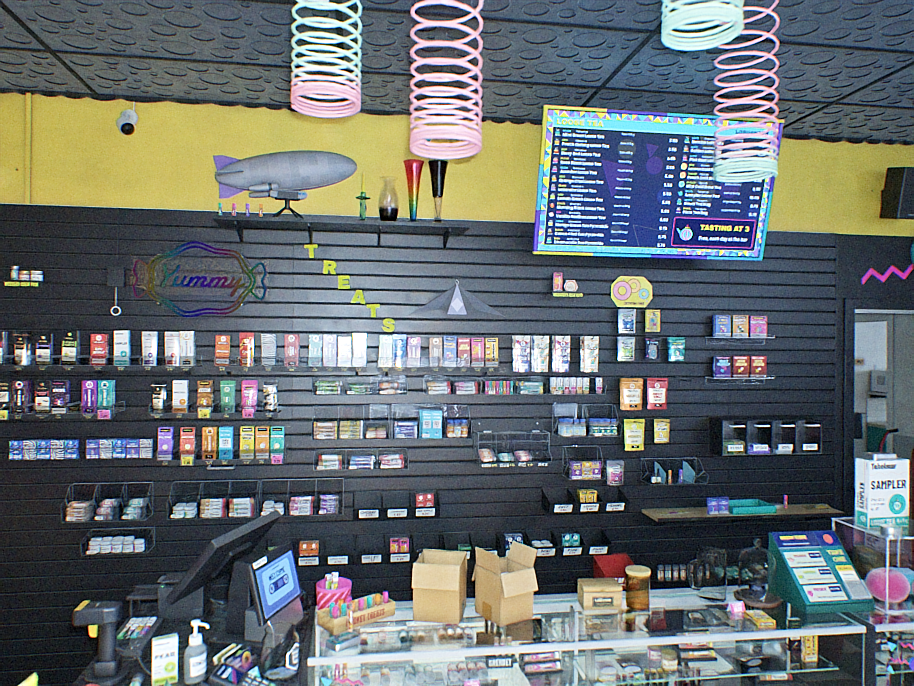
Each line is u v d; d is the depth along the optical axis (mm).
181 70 3182
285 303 3639
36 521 3440
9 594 3421
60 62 3079
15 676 3424
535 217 3481
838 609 2325
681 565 3772
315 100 3550
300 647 2023
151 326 3524
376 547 3687
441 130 1538
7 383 3270
